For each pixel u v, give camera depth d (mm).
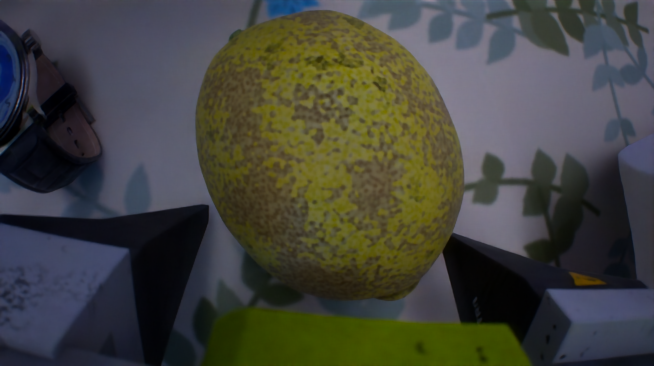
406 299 168
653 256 112
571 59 179
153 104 151
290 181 91
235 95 95
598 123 182
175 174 153
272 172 92
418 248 102
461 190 113
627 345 66
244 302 158
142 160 151
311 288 109
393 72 98
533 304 76
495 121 173
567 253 180
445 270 170
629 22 187
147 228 85
